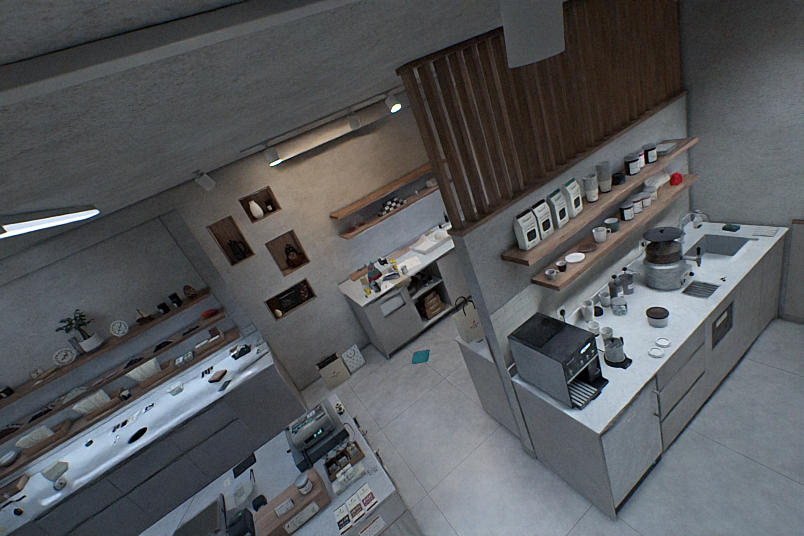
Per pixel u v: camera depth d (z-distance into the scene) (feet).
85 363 12.323
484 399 10.596
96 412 12.073
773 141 8.277
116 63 1.133
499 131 6.771
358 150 15.923
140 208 11.558
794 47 7.299
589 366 6.746
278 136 9.010
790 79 7.568
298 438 7.997
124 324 12.151
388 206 16.319
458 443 10.438
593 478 7.250
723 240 9.525
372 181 16.553
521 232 6.645
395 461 10.717
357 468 7.406
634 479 7.485
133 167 3.928
